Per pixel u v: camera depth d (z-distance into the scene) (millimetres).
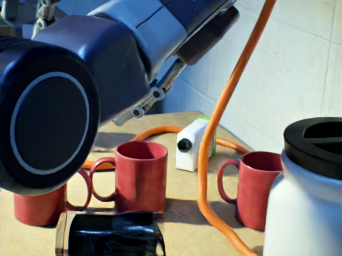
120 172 1080
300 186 754
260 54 1390
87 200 1060
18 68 424
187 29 551
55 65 444
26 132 433
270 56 1357
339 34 1156
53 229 1049
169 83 784
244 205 1077
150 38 525
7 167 431
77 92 461
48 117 444
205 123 1299
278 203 777
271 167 1122
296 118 1295
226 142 1387
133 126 1477
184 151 1243
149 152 1136
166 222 1088
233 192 1200
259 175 1047
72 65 456
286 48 1303
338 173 719
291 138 771
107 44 491
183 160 1263
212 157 1341
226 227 1002
